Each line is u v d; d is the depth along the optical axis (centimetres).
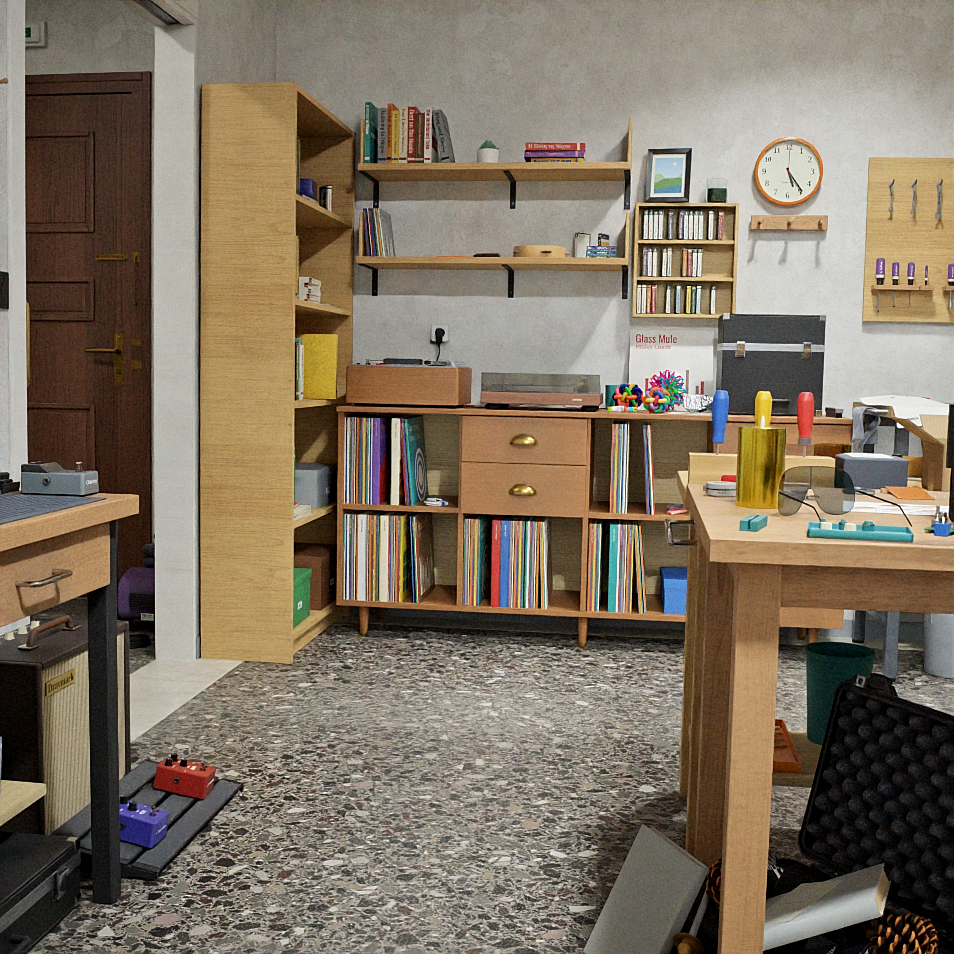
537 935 204.2
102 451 482.3
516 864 233.9
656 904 185.1
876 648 427.6
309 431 462.8
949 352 431.7
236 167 378.5
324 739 310.9
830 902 167.9
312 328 459.2
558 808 264.7
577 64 442.1
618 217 444.8
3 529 165.9
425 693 357.5
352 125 456.3
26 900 191.8
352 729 320.1
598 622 457.7
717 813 216.7
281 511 386.0
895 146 428.3
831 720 210.2
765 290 439.3
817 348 404.1
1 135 264.0
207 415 386.9
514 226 450.6
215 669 379.7
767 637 151.4
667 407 440.6
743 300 440.8
